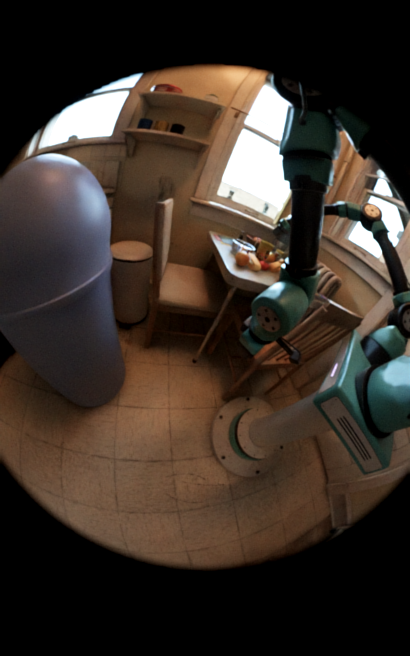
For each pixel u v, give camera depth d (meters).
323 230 1.052
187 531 0.305
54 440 0.411
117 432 0.613
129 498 0.377
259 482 0.594
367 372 0.229
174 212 0.959
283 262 0.861
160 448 0.635
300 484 0.584
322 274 0.960
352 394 0.216
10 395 0.386
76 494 0.263
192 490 0.505
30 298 0.186
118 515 0.277
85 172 0.191
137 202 0.853
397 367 0.159
